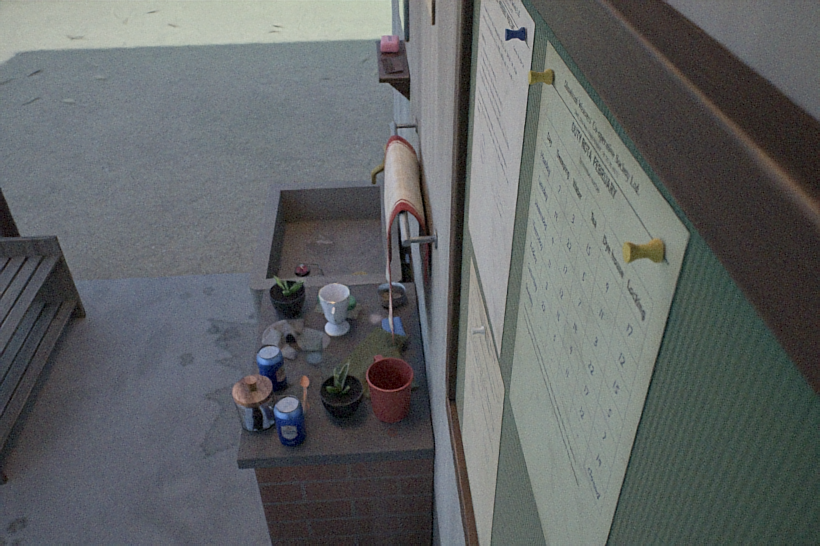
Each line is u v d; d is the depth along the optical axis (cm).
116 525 217.0
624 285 29.5
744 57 22.1
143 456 238.6
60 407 257.2
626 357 29.7
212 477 231.3
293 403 159.4
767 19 20.7
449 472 131.2
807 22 18.8
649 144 23.4
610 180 30.7
